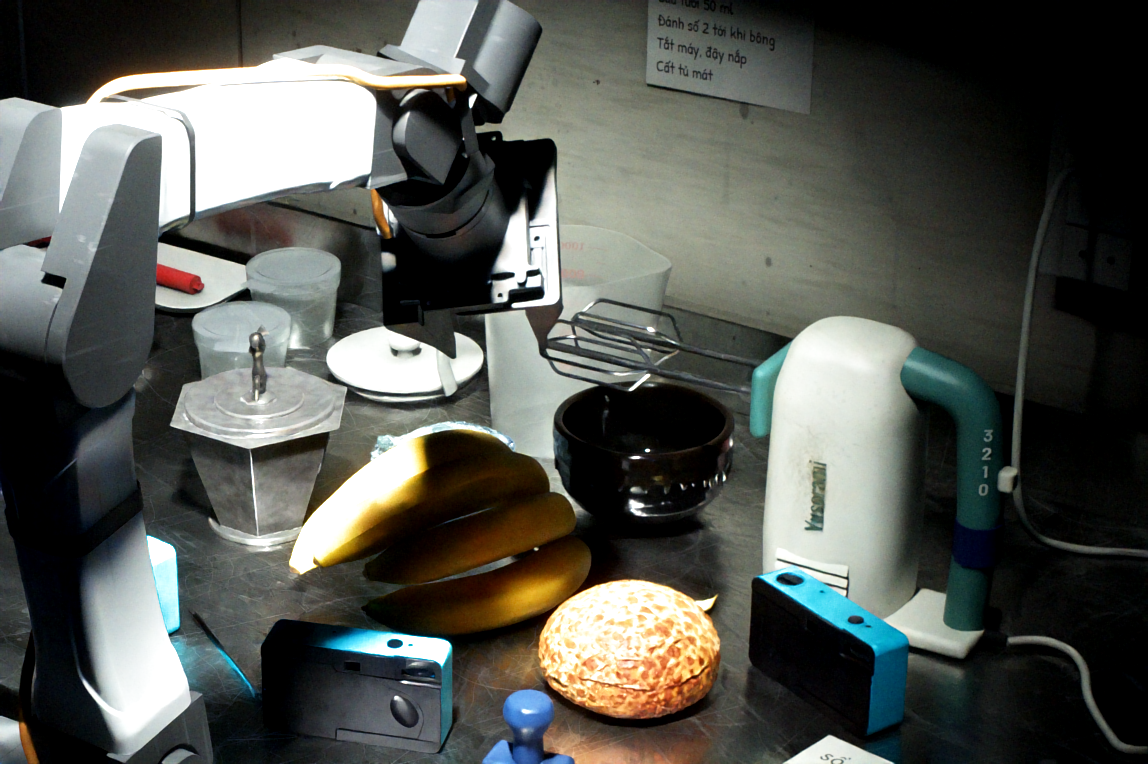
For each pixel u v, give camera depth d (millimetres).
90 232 1321
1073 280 1935
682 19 2099
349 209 2382
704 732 1770
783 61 2060
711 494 1975
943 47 1976
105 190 1320
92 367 1339
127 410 1388
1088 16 1899
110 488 1407
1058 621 1865
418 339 1708
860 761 1728
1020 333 2018
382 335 2282
